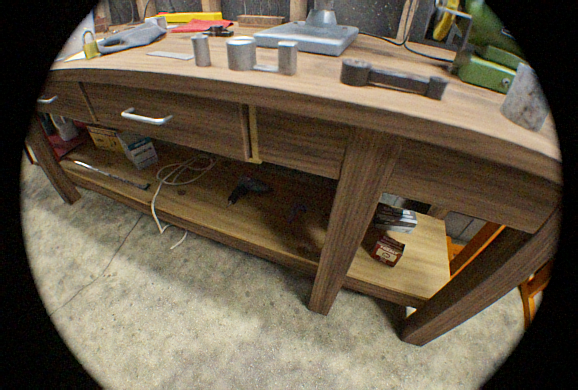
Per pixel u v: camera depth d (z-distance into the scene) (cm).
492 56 40.0
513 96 30.6
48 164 111.9
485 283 51.2
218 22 78.1
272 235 95.1
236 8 96.1
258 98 37.3
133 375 74.4
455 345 86.3
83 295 93.9
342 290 104.0
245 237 93.9
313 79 38.1
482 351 83.4
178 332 87.8
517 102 30.1
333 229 57.4
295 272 109.5
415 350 85.8
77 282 97.8
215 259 112.6
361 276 83.7
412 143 37.2
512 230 45.9
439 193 41.3
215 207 104.8
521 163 28.8
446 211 101.4
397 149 38.4
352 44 62.2
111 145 129.7
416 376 78.9
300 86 35.5
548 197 33.1
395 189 44.1
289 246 91.7
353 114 33.7
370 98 33.3
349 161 43.2
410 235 97.7
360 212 50.6
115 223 124.5
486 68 40.1
